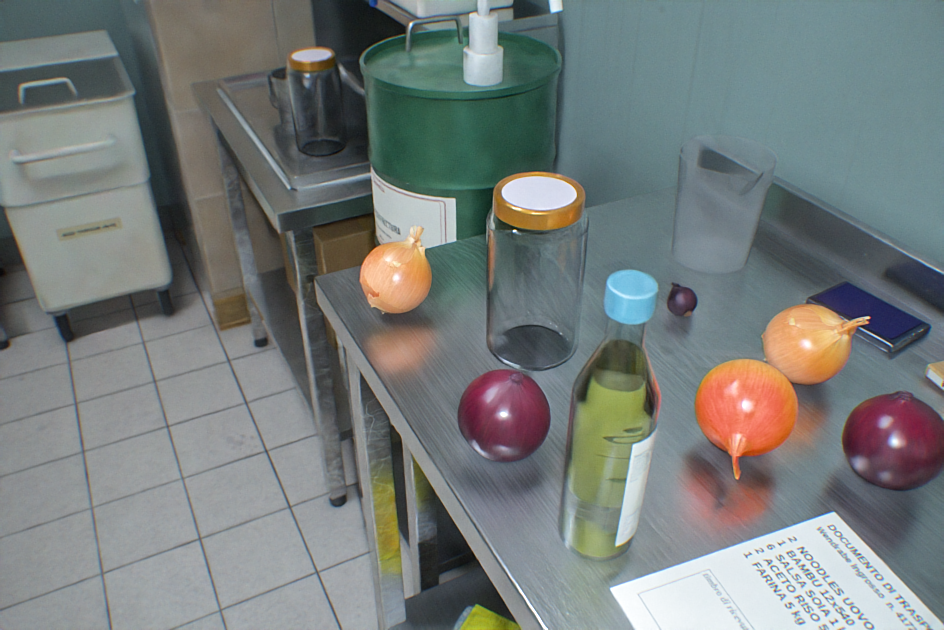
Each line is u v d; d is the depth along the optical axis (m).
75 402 2.135
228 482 1.897
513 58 1.201
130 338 2.364
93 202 2.132
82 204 2.122
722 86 1.142
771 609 0.598
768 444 0.686
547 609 0.601
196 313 2.468
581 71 1.445
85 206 2.128
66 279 2.204
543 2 1.497
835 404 0.788
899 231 0.946
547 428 0.700
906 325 0.871
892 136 0.922
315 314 1.534
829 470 0.716
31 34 2.398
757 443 0.681
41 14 2.384
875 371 0.829
